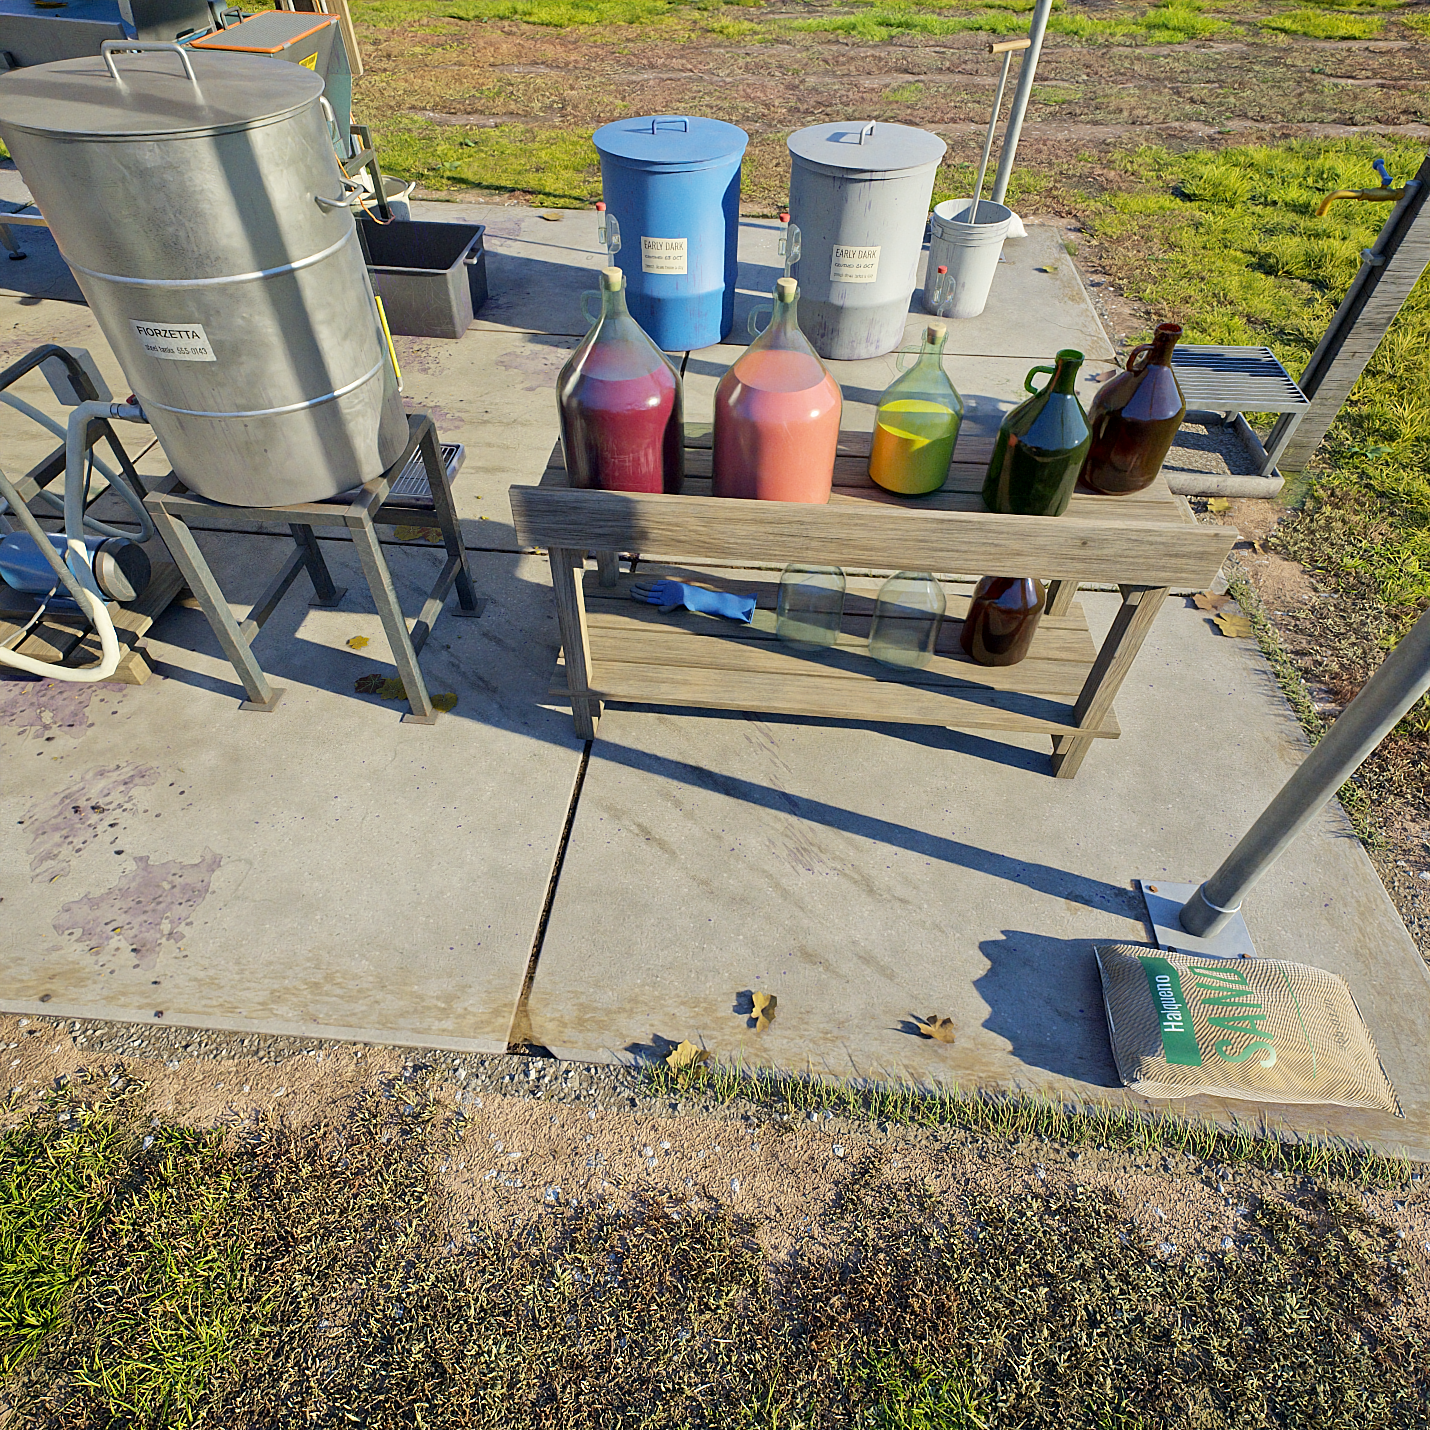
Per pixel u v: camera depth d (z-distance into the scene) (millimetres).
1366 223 4399
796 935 1737
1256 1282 1355
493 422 3120
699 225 3192
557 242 4316
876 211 3078
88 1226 1396
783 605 2178
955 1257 1367
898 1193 1422
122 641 2178
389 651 2296
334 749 2062
